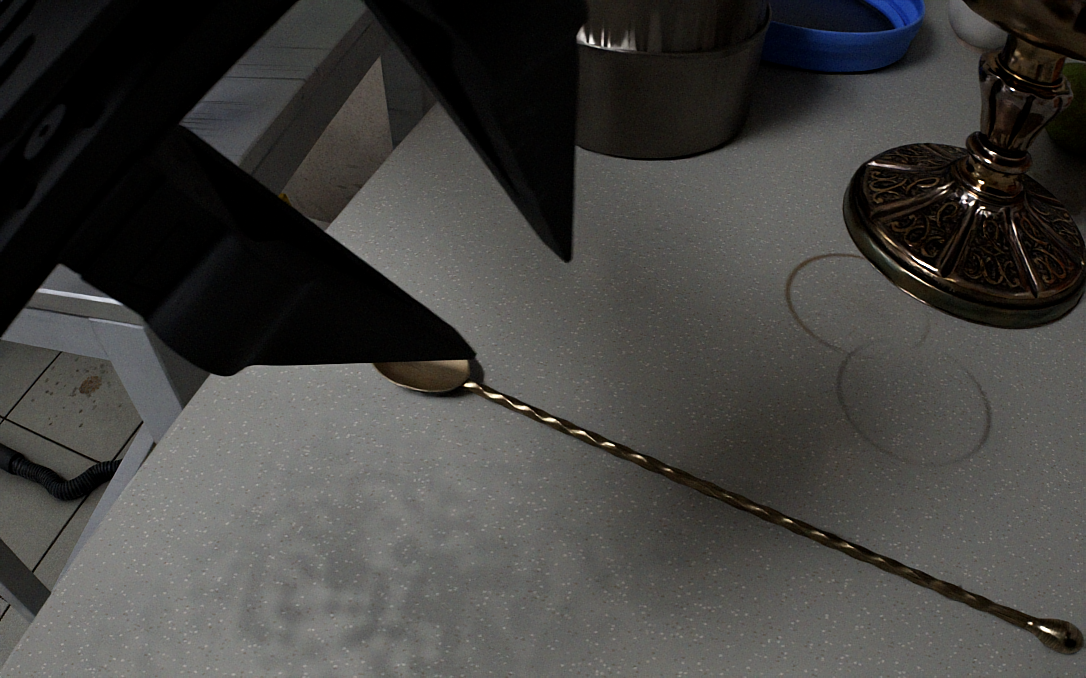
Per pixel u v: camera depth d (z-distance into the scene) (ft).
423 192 1.407
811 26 1.828
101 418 4.719
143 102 0.329
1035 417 1.075
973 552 0.936
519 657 0.864
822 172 1.456
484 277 1.262
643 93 1.356
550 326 1.192
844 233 1.339
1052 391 1.107
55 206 0.330
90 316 1.322
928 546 0.945
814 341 1.173
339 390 1.113
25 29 0.302
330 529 0.968
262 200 0.498
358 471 1.025
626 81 1.343
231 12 0.328
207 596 0.903
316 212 5.384
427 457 1.040
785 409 1.090
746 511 0.967
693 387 1.116
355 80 2.037
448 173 1.443
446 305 1.221
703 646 0.870
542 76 0.444
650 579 0.926
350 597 0.909
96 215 0.343
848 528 0.966
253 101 1.692
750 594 0.911
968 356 1.154
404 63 2.485
